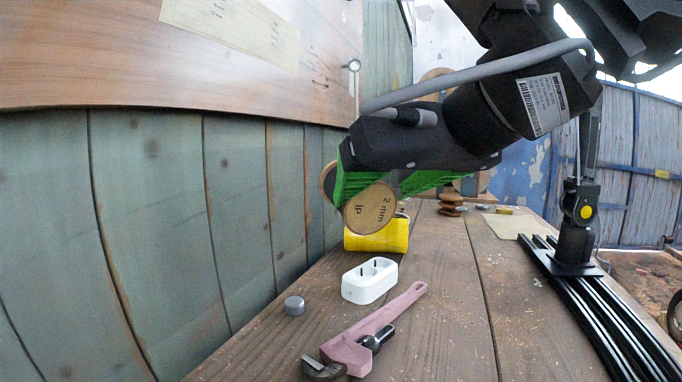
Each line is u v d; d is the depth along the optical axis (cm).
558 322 29.8
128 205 20.8
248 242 40.5
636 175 197.5
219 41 27.2
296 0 41.4
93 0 11.3
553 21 7.8
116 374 16.9
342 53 65.7
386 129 14.2
